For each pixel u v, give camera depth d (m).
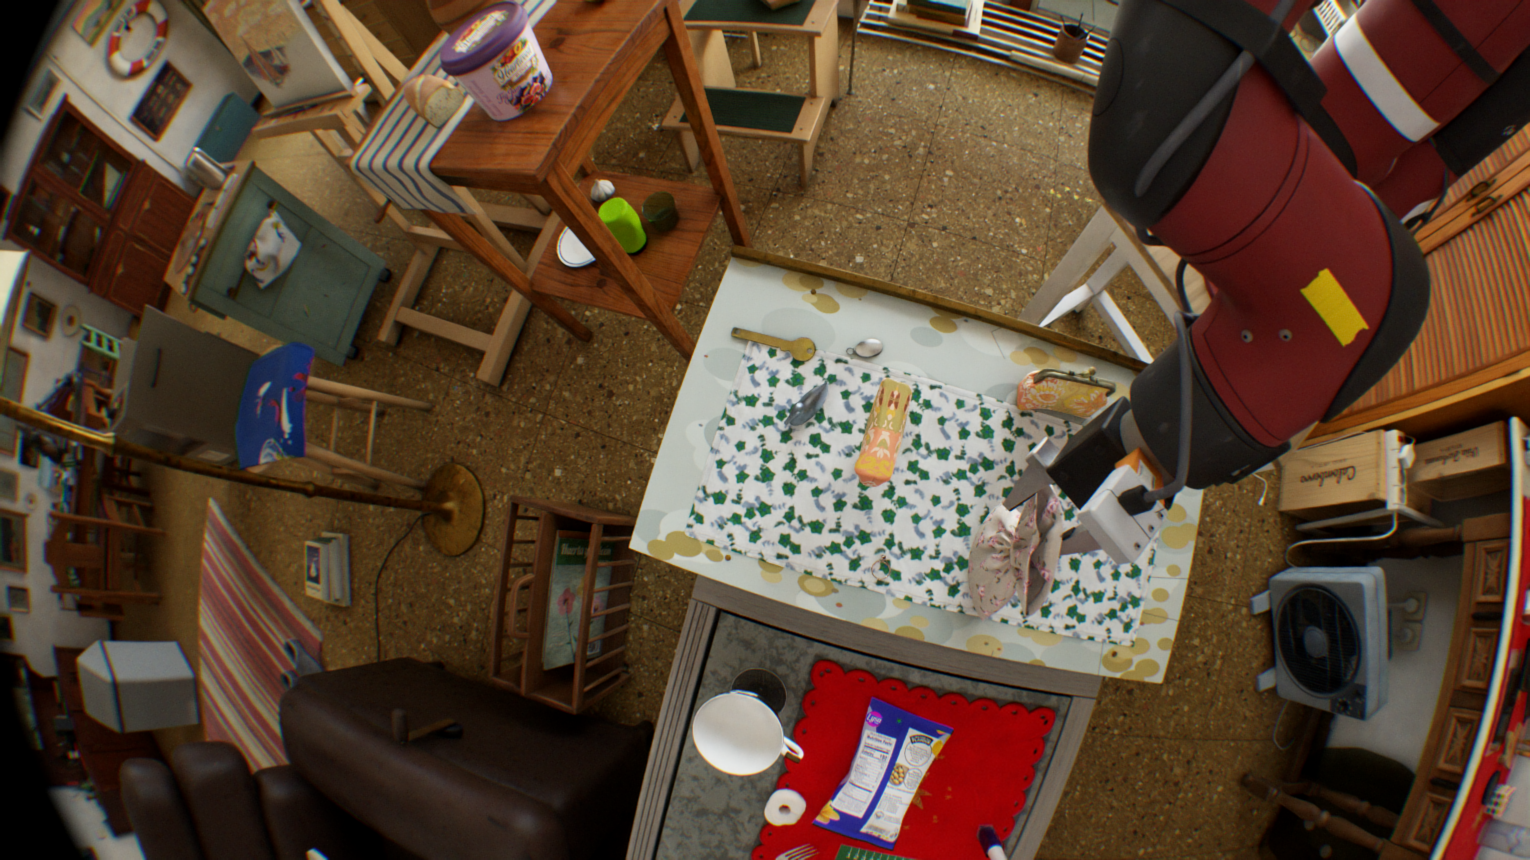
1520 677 0.302
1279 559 1.158
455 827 0.459
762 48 1.568
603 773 0.742
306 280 0.982
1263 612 1.124
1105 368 0.567
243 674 0.982
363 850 0.526
